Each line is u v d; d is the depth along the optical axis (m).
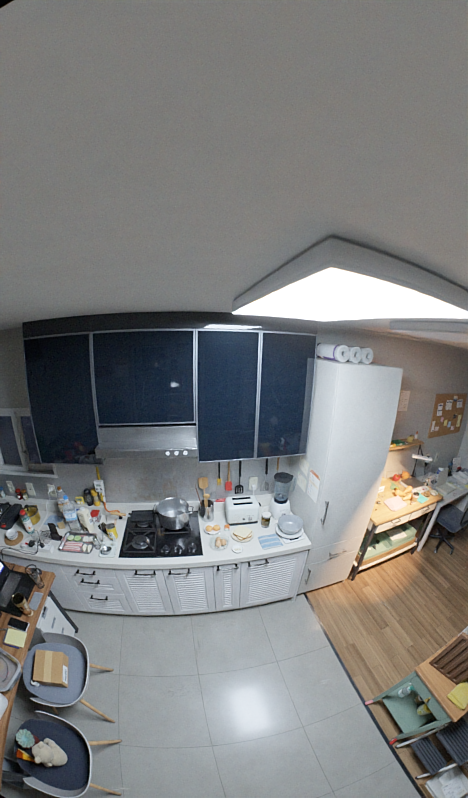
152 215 0.231
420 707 0.532
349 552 1.863
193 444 1.443
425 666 0.613
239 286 0.665
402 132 0.078
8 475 1.565
